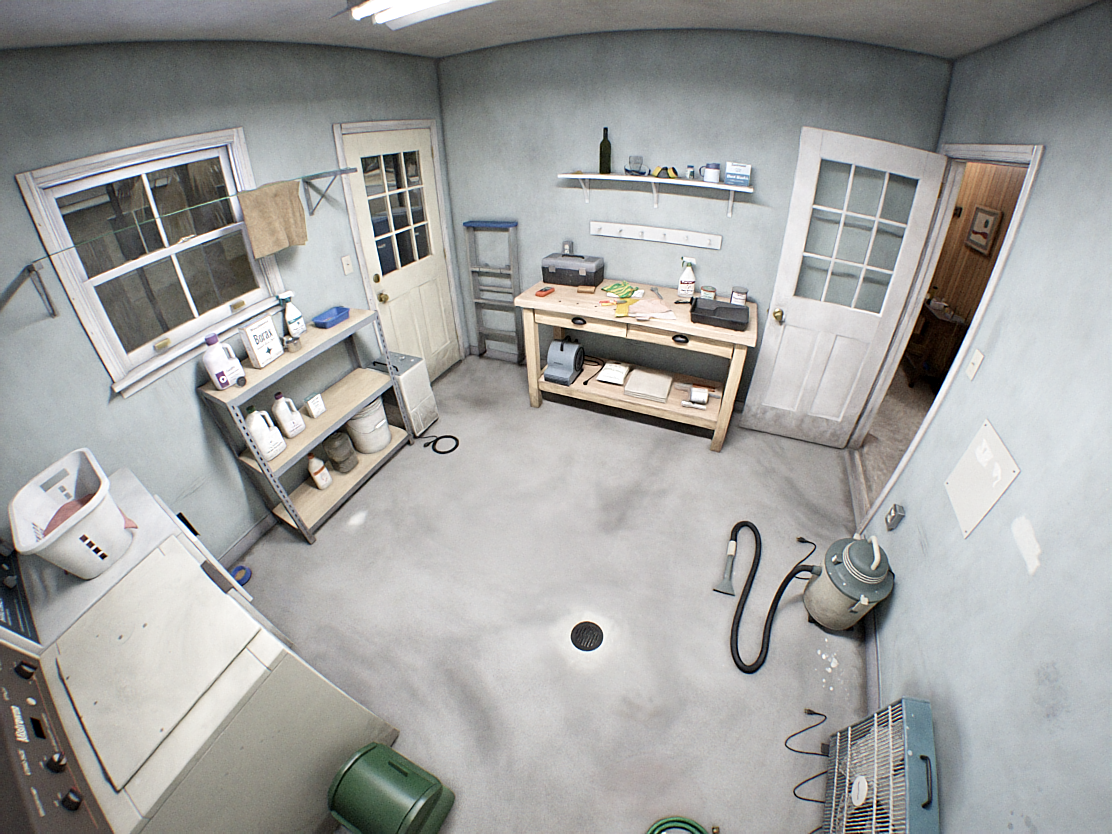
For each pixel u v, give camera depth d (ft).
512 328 11.408
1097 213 1.975
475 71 7.635
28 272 2.641
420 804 2.665
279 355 5.820
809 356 7.762
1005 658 2.307
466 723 4.414
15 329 2.632
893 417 9.515
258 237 4.936
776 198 6.961
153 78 3.198
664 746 4.143
